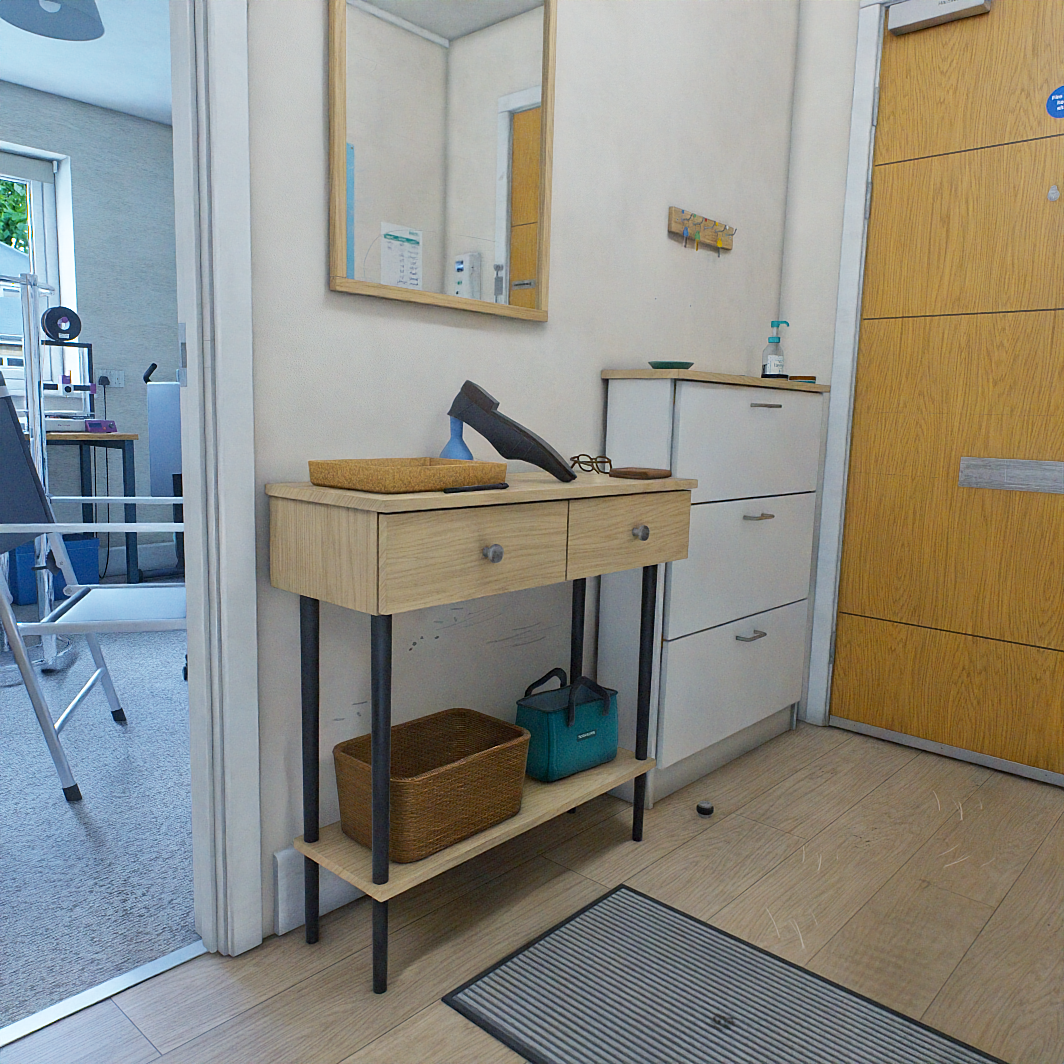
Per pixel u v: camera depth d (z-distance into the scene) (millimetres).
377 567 1238
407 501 1229
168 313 4762
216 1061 1235
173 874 1723
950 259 2329
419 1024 1321
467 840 1509
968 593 2371
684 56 2147
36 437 2861
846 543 2586
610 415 2046
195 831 1502
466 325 1713
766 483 2284
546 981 1422
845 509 2587
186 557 1437
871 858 1869
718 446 2080
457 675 1807
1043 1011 1393
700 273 2312
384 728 1324
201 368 1342
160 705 2689
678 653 2054
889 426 2473
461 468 1381
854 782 2264
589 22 1876
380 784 1335
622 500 1626
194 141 1294
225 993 1378
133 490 4137
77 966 1433
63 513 4479
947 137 2309
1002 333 2261
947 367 2357
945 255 2337
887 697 2544
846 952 1534
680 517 1783
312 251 1440
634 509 1658
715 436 2065
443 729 1703
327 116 1432
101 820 1937
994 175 2242
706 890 1722
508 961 1471
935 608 2432
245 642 1412
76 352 4458
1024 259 2213
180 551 2873
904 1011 1383
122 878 1703
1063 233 2152
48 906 1601
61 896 1635
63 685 2851
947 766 2390
